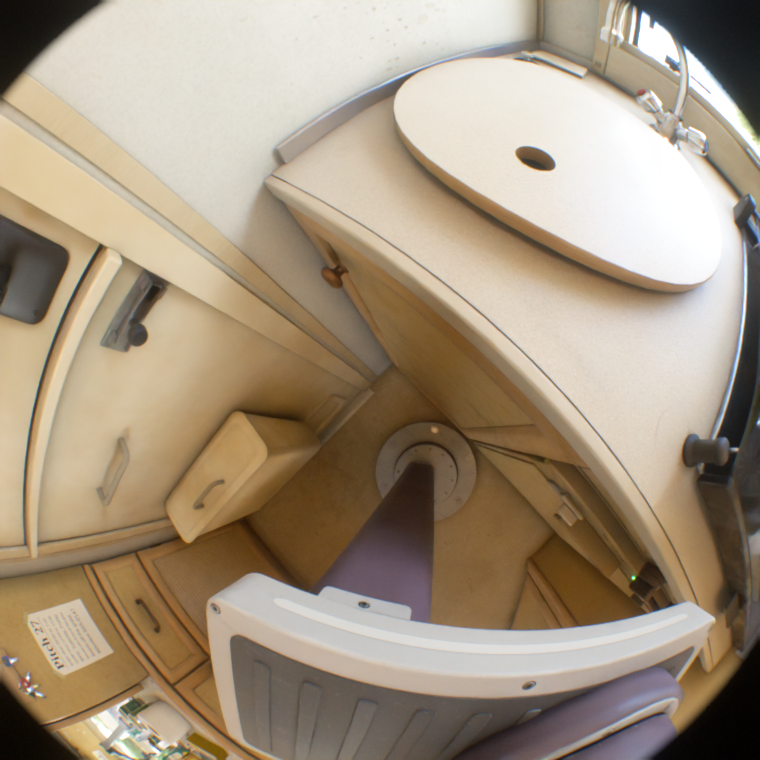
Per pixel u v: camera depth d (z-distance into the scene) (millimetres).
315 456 1109
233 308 339
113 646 275
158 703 251
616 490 132
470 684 56
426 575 196
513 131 152
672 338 125
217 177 195
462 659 66
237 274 308
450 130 165
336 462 1086
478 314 165
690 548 94
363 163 204
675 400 120
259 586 98
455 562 923
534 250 161
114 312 213
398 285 223
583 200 133
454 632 82
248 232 273
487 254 168
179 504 532
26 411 161
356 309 588
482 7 102
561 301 152
